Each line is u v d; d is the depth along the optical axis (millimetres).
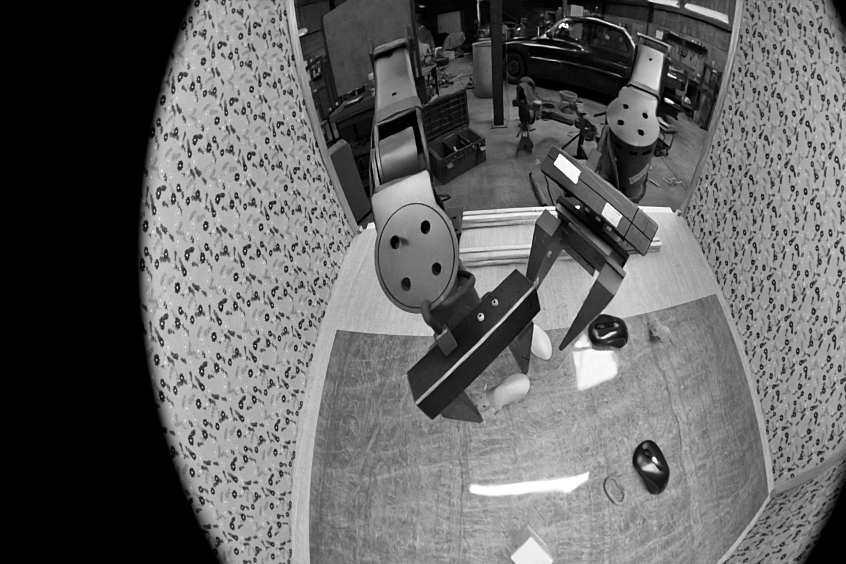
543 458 353
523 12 15155
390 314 526
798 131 159
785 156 226
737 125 398
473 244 664
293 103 328
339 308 524
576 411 403
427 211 134
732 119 414
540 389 433
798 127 156
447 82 4708
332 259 564
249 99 171
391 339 486
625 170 203
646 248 164
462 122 2314
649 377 426
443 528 268
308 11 2988
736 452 256
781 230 273
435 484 317
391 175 191
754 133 332
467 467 342
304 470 252
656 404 387
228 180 152
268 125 253
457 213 688
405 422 380
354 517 237
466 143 2222
